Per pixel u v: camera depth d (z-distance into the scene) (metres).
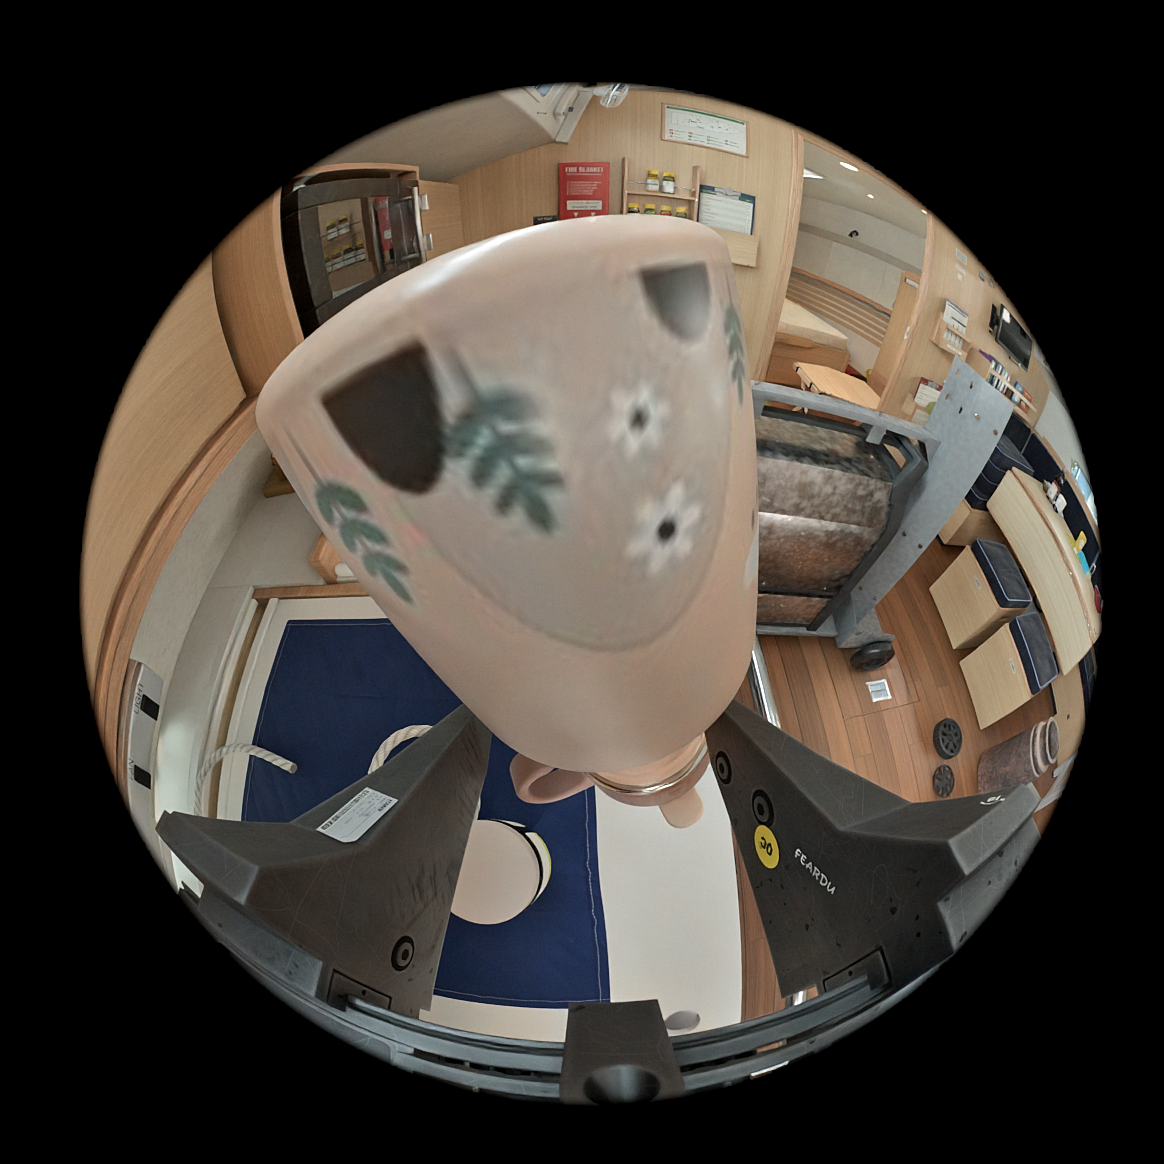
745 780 0.072
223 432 0.267
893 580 1.026
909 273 1.479
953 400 0.607
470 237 0.972
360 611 0.379
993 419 0.505
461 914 0.164
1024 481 1.025
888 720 1.164
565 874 0.245
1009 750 0.807
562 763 0.066
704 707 0.061
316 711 0.310
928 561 1.642
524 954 0.204
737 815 0.075
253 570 0.407
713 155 0.669
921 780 1.007
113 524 0.124
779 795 0.059
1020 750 0.731
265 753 0.269
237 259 0.153
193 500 0.244
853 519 0.818
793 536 0.889
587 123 0.571
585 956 0.205
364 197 0.262
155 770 0.221
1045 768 0.558
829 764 0.058
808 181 1.500
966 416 0.573
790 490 0.791
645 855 0.254
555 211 0.920
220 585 0.392
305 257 0.223
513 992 0.182
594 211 0.900
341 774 0.278
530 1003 0.176
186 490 0.223
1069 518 1.011
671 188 0.805
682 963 0.199
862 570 0.952
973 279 0.664
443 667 0.051
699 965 0.197
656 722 0.057
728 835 0.261
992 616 1.068
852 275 2.502
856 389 1.981
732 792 0.077
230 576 0.401
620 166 0.758
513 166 0.734
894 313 1.882
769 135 0.490
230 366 0.251
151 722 0.151
